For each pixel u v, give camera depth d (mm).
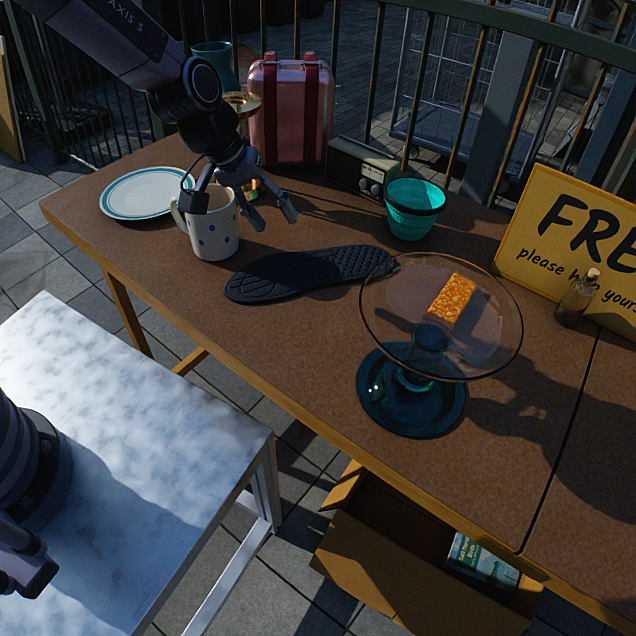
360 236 711
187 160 876
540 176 570
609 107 1351
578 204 554
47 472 514
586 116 631
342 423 478
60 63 2900
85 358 699
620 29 517
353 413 487
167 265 648
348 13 5659
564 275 599
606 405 496
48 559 324
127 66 332
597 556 369
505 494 421
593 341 570
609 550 372
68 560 477
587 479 429
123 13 297
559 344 565
